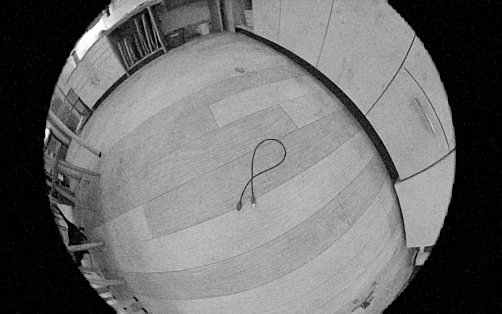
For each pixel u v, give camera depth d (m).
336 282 0.274
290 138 0.542
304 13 0.374
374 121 0.423
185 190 0.469
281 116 0.588
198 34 1.260
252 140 0.543
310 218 0.414
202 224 0.419
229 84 0.693
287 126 0.566
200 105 0.636
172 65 0.894
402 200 0.312
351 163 0.487
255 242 0.391
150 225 0.404
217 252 0.376
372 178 0.449
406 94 0.187
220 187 0.473
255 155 0.517
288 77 0.714
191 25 1.178
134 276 0.261
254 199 0.442
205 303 0.262
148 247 0.359
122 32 0.538
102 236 0.320
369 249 0.310
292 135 0.548
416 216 0.185
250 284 0.318
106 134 0.633
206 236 0.401
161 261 0.339
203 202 0.451
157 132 0.585
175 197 0.458
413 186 0.238
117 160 0.531
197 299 0.269
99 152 0.568
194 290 0.292
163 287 0.273
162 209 0.436
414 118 0.187
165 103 0.670
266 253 0.373
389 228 0.325
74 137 0.259
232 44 0.979
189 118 0.605
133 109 0.694
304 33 0.496
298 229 0.402
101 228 0.343
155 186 0.474
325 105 0.619
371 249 0.307
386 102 0.311
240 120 0.585
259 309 0.253
